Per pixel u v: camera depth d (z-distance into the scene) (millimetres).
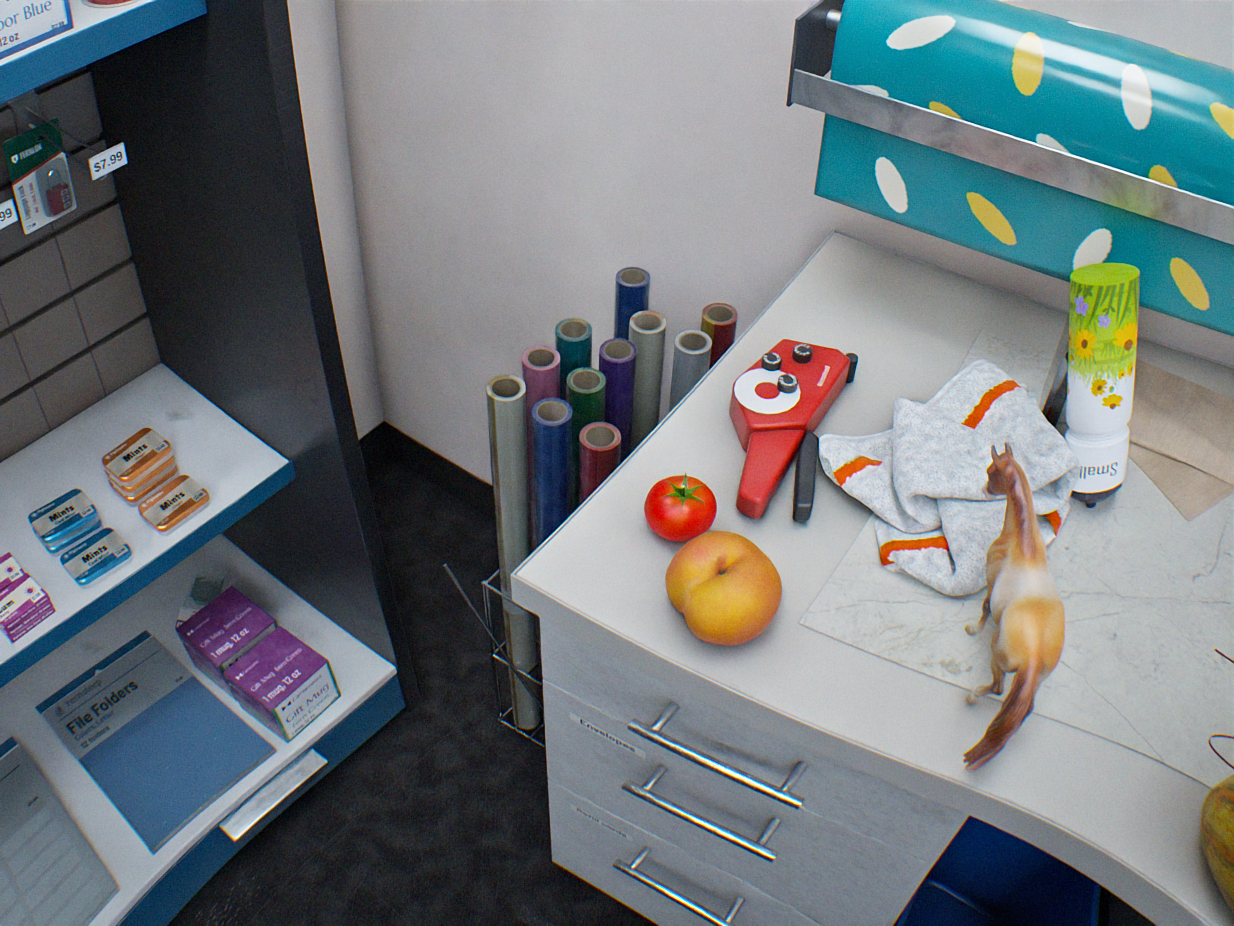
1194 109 775
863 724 636
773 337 1049
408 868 1202
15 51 859
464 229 1619
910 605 737
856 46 938
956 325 1060
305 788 1285
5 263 1186
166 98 1137
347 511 1260
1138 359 987
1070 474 785
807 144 1204
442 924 1125
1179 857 517
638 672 792
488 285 1635
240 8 982
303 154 1045
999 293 1106
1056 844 543
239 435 1332
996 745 554
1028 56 854
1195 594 698
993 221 910
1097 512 804
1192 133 775
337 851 1215
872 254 1177
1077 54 835
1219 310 796
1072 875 995
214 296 1245
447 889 1175
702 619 683
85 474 1225
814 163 1207
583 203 1448
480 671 1574
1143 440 868
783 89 1197
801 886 812
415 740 1429
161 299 1358
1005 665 578
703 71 1254
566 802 1014
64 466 1231
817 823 746
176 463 1270
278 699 1222
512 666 1316
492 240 1589
